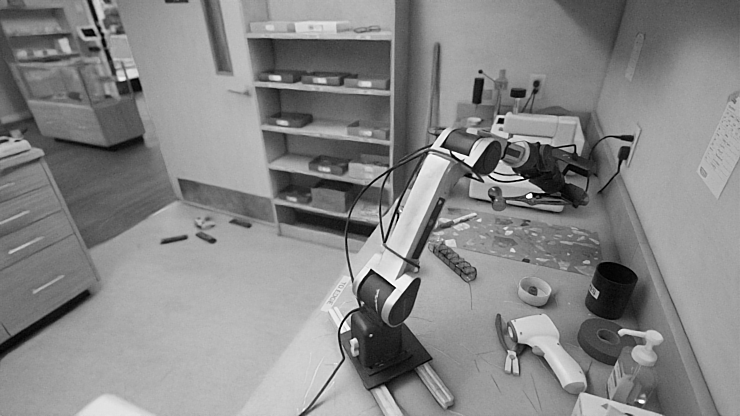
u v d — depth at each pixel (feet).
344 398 2.035
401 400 2.018
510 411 1.952
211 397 5.217
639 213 3.013
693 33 2.608
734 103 1.920
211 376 5.511
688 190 2.252
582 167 2.715
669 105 2.803
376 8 6.279
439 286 2.811
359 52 6.740
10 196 5.510
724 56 2.120
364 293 2.008
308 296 6.963
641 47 3.837
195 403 5.144
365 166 6.972
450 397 1.956
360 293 2.038
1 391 5.367
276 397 2.049
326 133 6.946
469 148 1.953
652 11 3.698
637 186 3.181
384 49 6.540
